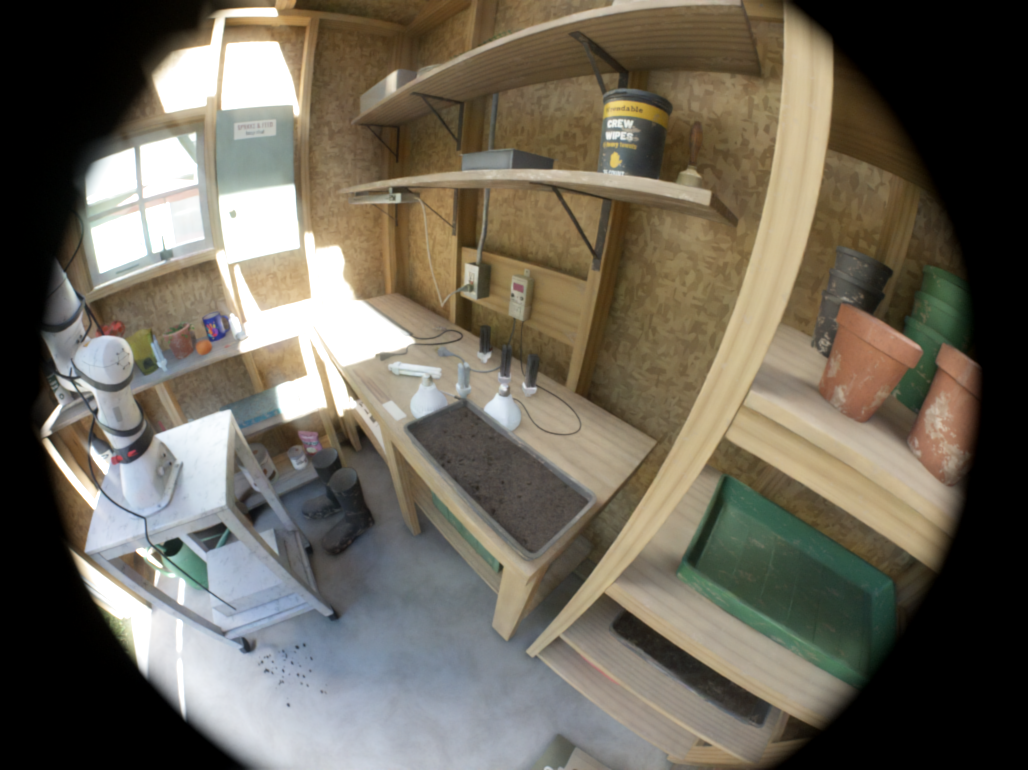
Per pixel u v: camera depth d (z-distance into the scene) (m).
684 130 0.498
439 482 0.588
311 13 0.538
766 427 0.209
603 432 0.762
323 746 0.466
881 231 0.280
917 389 0.204
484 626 0.996
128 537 0.303
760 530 0.478
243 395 1.236
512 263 0.947
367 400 0.789
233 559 0.747
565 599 1.116
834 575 0.351
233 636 0.595
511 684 0.800
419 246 1.436
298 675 0.667
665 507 0.308
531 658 0.893
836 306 0.289
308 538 1.189
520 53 0.440
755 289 0.185
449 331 1.190
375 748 0.517
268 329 1.001
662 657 0.540
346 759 0.451
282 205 0.832
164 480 0.435
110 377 0.288
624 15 0.253
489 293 1.075
